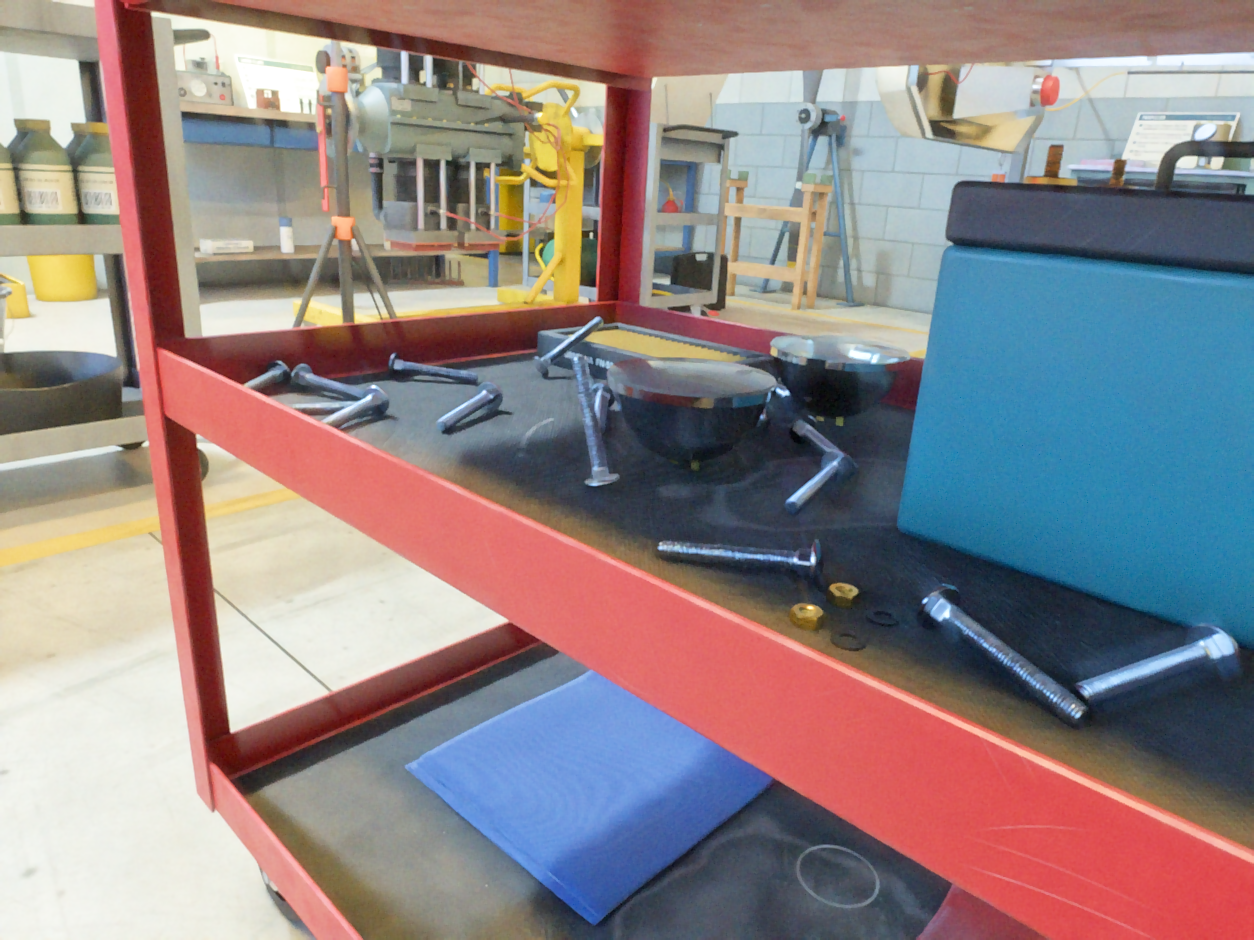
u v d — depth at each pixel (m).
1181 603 0.374
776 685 0.265
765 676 0.267
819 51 0.616
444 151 2.955
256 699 1.113
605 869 0.677
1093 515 0.392
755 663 0.269
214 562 1.483
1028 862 0.218
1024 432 0.407
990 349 0.410
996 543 0.427
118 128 0.560
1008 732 0.296
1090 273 0.373
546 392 0.725
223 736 0.750
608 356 0.773
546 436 0.603
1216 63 2.117
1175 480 0.366
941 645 0.352
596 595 0.316
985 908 0.652
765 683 0.268
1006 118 2.097
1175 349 0.356
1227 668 0.331
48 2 1.376
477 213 3.154
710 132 3.627
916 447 0.447
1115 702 0.318
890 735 0.239
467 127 2.990
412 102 2.831
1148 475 0.373
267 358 0.689
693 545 0.411
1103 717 0.308
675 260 4.531
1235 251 0.335
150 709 1.079
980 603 0.390
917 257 5.202
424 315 3.164
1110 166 3.849
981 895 0.229
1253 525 0.349
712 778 0.793
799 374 0.637
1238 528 0.353
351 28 0.632
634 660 0.309
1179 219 0.346
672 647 0.294
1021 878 0.220
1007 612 0.383
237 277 4.755
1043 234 0.383
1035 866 0.216
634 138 0.904
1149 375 0.365
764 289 5.816
